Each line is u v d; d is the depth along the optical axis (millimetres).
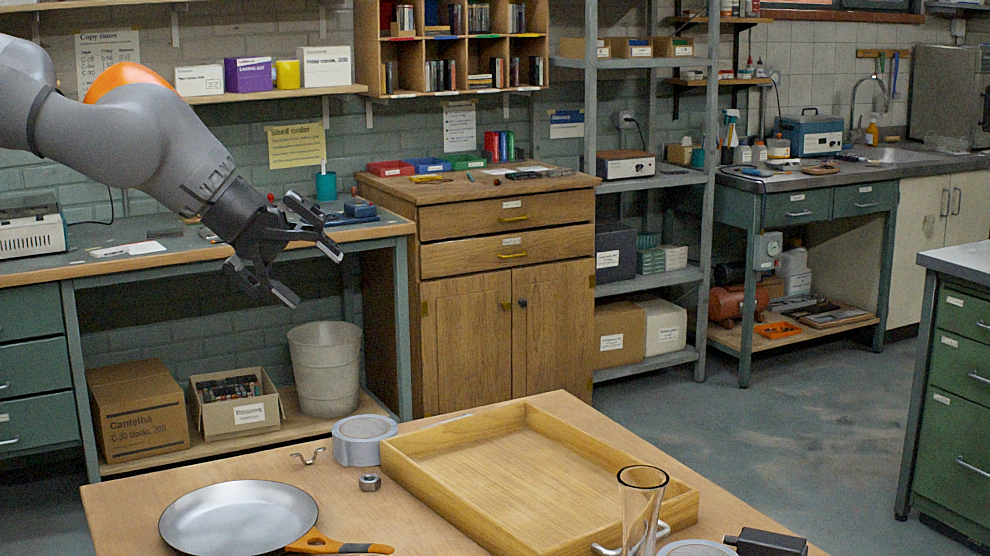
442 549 1359
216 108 3342
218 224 1185
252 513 1447
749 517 1428
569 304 3518
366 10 3359
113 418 2954
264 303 3594
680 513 1389
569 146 4037
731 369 4217
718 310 4168
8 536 2859
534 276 3426
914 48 4870
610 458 1551
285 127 3468
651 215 4244
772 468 3314
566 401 1862
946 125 4726
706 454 3433
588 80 3484
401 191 3234
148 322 3406
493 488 1514
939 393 2735
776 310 4426
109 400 2973
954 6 4657
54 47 3038
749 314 3910
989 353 2561
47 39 3017
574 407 1834
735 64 4318
